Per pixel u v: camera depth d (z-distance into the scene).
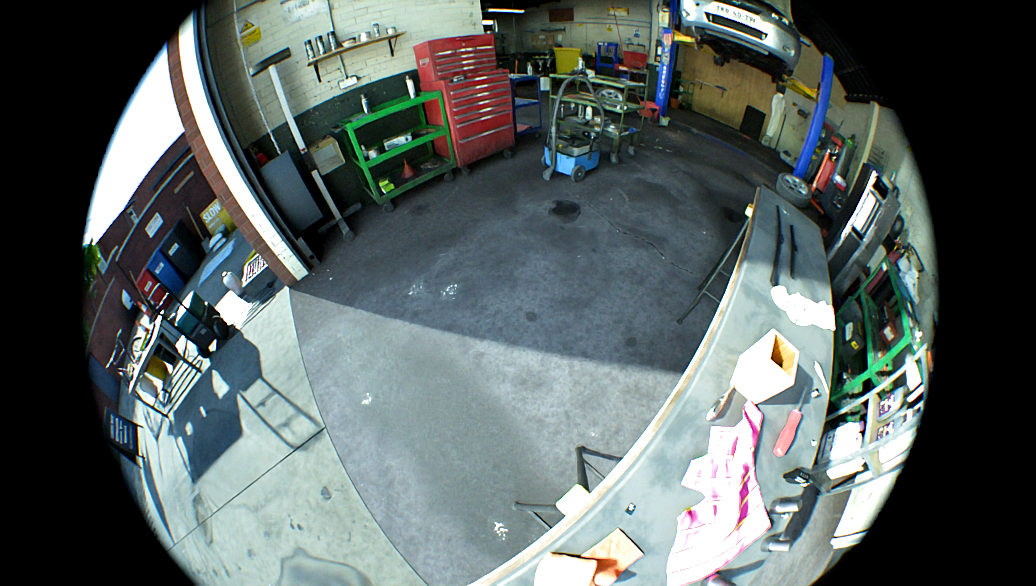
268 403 1.056
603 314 1.294
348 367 1.204
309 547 0.580
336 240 1.925
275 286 1.671
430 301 1.432
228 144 0.740
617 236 1.650
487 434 0.985
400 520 0.751
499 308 1.368
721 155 2.748
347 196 2.033
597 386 1.072
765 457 0.231
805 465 0.184
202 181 2.016
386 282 1.554
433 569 0.614
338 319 1.404
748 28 0.755
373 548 0.650
